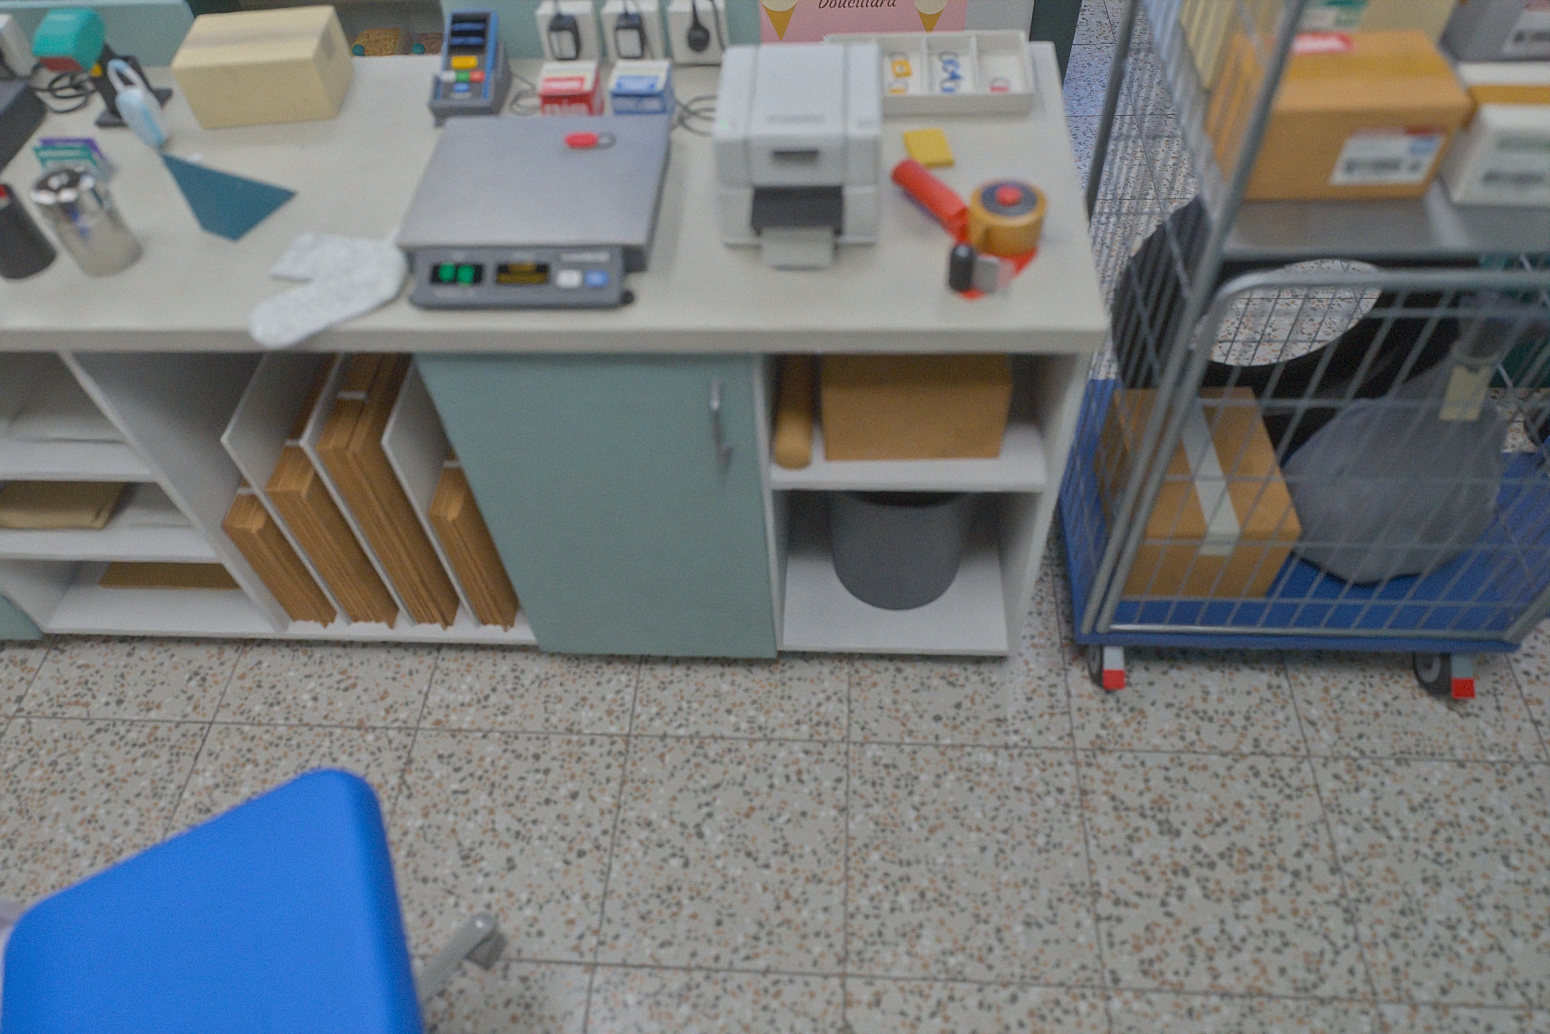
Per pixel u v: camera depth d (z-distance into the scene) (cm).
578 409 144.6
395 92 166.3
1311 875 173.2
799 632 195.4
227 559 182.8
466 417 147.2
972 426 152.5
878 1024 163.0
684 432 147.0
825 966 168.6
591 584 178.3
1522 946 164.9
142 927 119.6
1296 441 198.8
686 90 162.1
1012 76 158.8
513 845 183.6
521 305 131.1
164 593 208.8
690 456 150.9
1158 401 137.7
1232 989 163.3
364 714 200.9
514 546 171.0
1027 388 166.6
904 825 182.0
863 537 179.4
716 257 137.1
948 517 173.8
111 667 210.5
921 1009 164.0
